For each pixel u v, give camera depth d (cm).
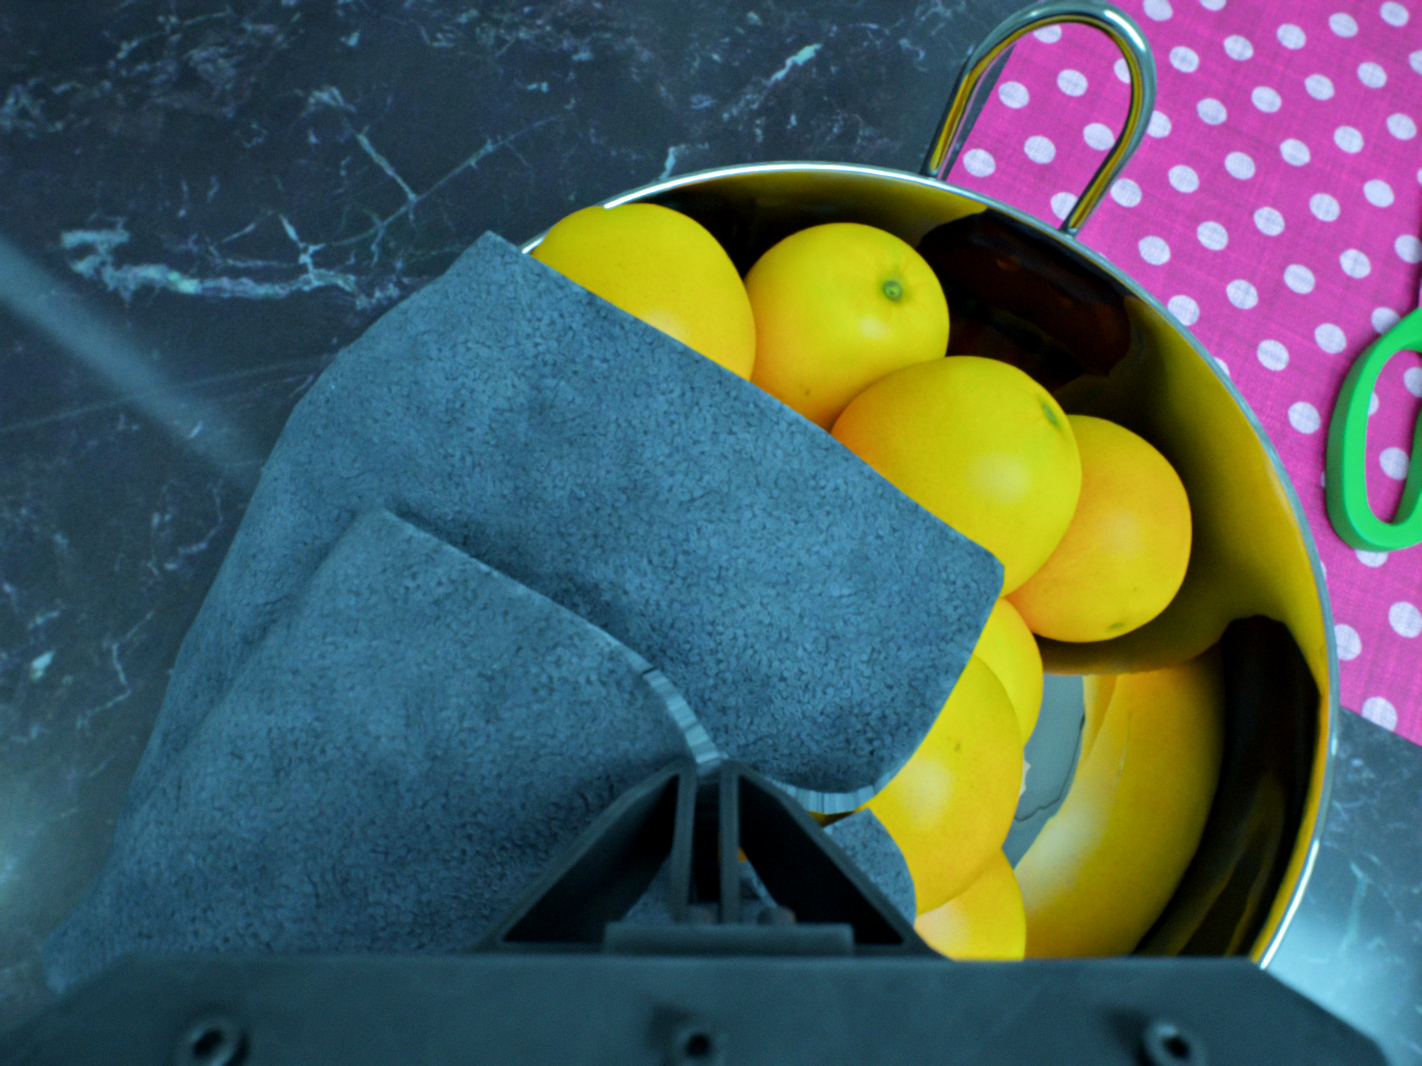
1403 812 31.2
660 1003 7.5
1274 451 24.8
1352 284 36.7
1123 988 7.7
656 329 19.1
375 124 33.9
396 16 35.3
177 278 31.5
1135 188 36.8
